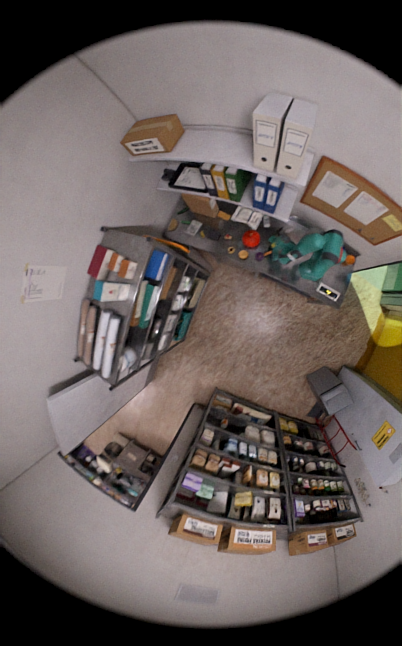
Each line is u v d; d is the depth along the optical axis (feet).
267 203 2.832
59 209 1.750
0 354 1.465
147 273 3.725
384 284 5.874
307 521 2.943
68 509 1.580
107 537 1.411
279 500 3.160
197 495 3.246
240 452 5.042
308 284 4.552
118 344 3.292
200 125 1.772
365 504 2.027
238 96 0.924
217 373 8.562
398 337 4.865
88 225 2.558
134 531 1.964
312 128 0.764
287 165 1.575
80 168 1.577
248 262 4.824
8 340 1.631
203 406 9.046
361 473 3.345
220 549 1.774
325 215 3.281
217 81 0.661
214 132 1.852
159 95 0.968
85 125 0.949
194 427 7.311
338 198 2.364
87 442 13.221
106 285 2.432
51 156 0.936
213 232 4.821
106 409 5.233
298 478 4.114
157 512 2.875
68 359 3.428
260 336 7.858
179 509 2.445
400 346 4.594
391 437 2.483
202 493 3.320
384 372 5.131
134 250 2.909
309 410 7.861
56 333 2.849
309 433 6.994
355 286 6.483
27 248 1.533
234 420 6.789
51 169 1.112
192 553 1.726
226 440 5.664
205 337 8.397
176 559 1.421
